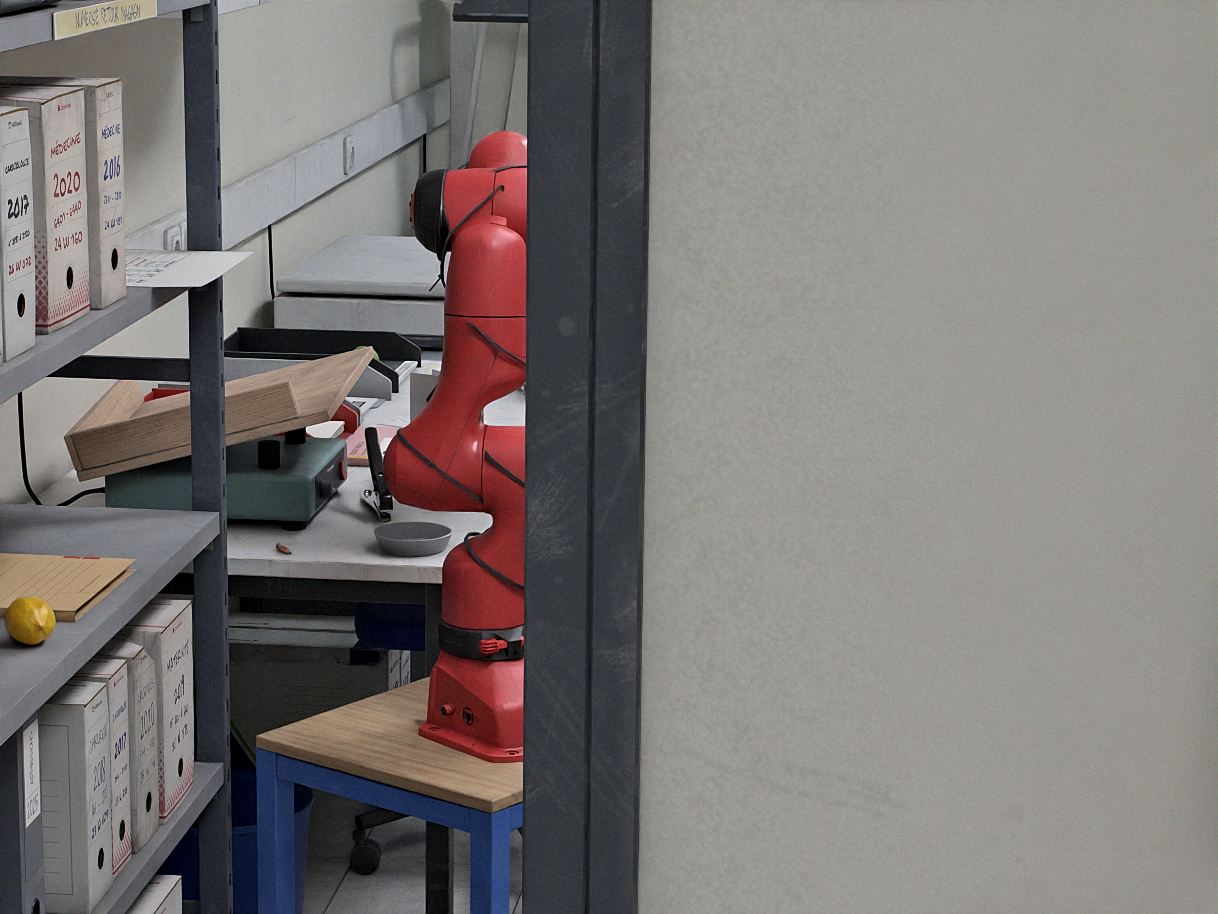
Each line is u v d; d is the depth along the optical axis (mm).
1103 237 1433
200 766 3852
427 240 3561
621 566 1485
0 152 2897
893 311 1453
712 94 1440
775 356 1465
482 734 3514
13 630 3151
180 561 3603
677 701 1510
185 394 4310
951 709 1494
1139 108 1417
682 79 1440
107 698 3379
